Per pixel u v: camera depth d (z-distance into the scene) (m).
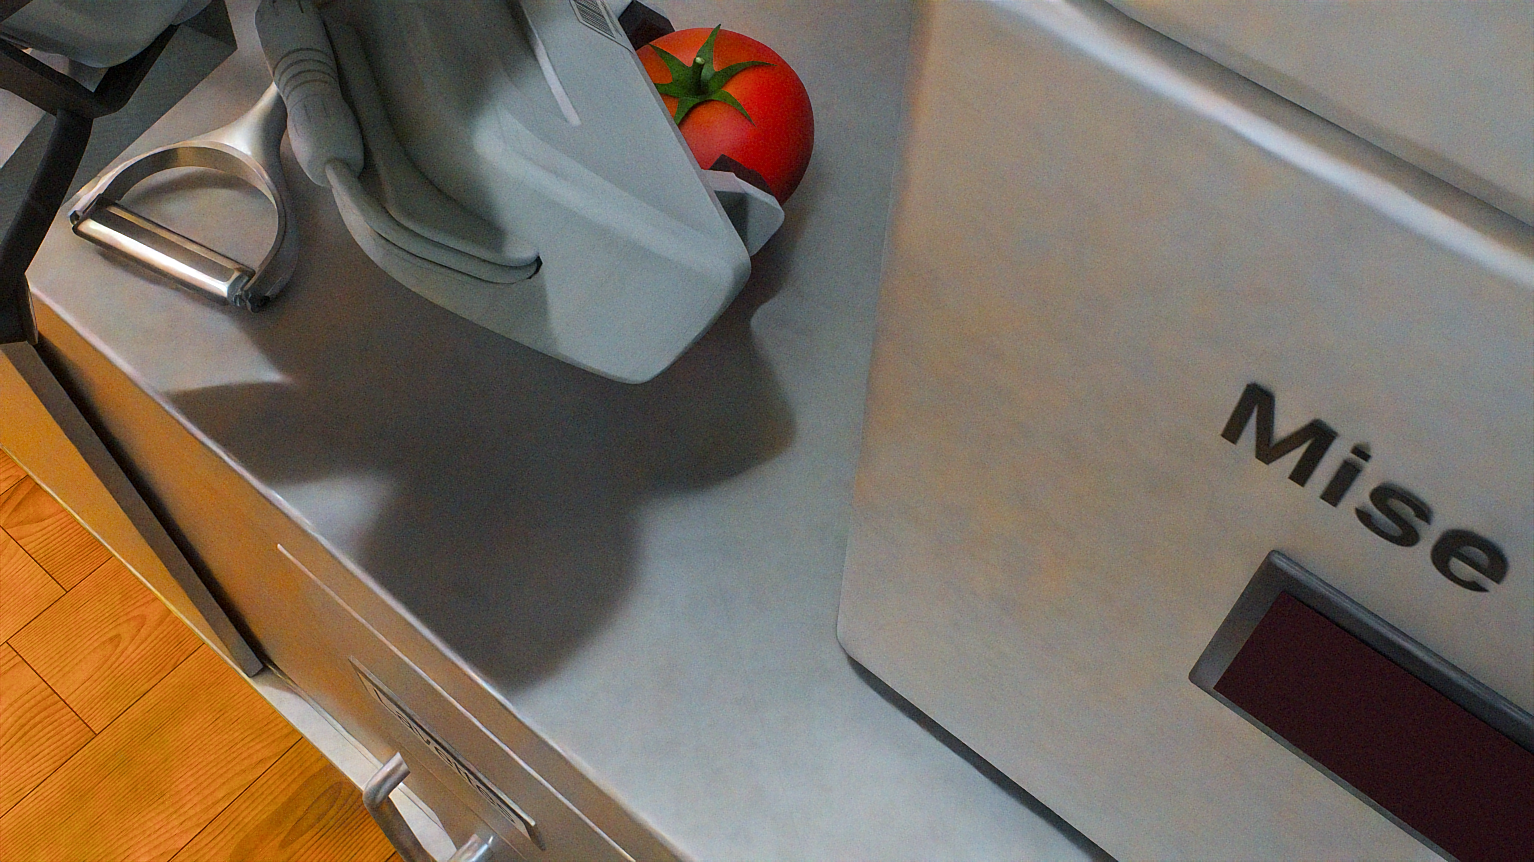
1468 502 0.150
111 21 0.247
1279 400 0.159
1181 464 0.179
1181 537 0.189
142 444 0.766
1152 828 0.255
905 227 0.185
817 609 0.326
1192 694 0.214
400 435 0.351
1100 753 0.249
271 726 1.248
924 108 0.166
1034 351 0.183
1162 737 0.230
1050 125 0.154
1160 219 0.153
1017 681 0.252
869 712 0.312
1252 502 0.174
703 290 0.269
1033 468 0.202
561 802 0.346
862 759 0.306
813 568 0.332
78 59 0.264
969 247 0.178
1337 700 0.186
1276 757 0.210
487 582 0.329
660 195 0.268
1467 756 0.176
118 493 0.857
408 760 0.511
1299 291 0.146
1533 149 0.118
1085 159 0.154
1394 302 0.139
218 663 1.281
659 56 0.364
